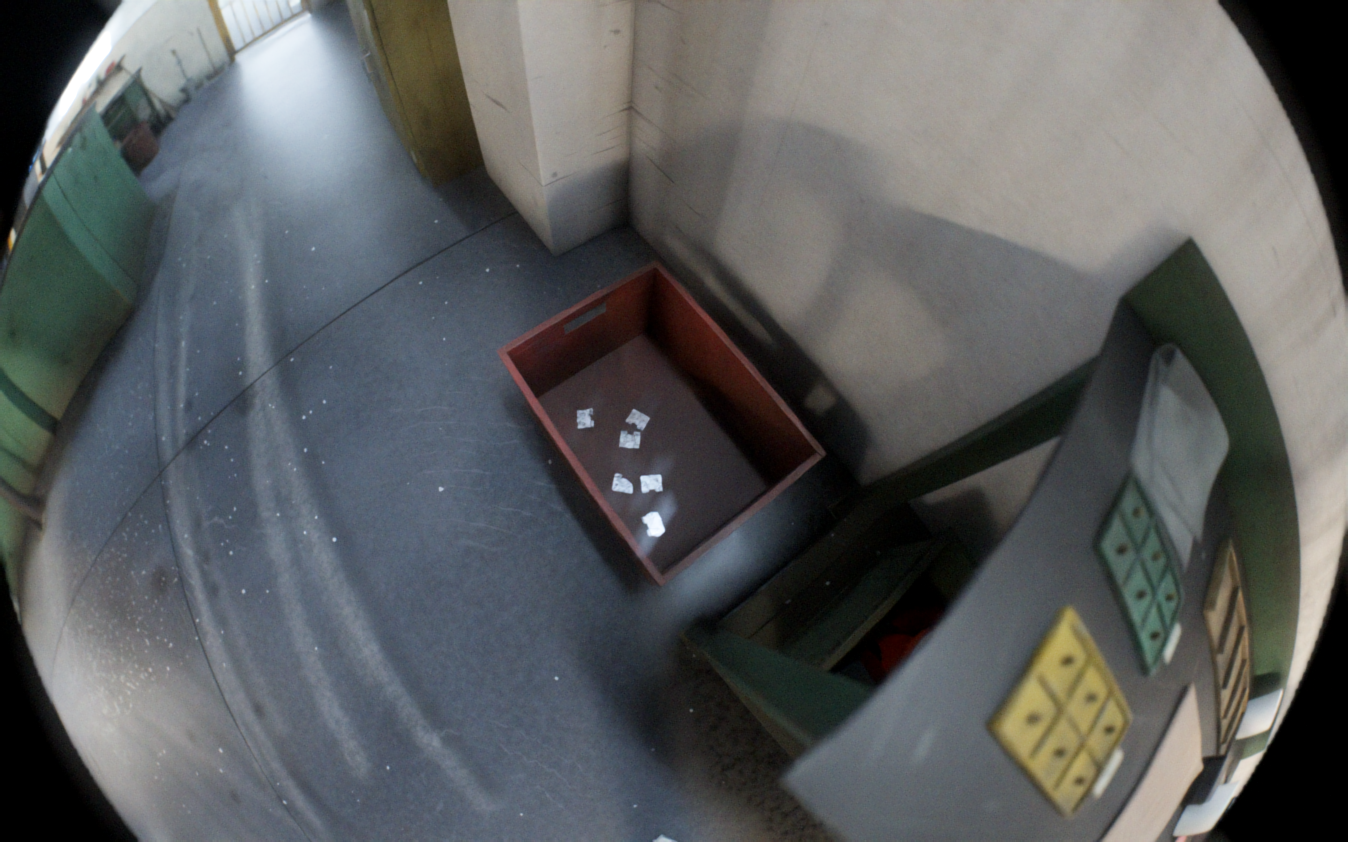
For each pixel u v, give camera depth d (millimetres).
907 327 683
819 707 262
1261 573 182
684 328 987
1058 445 246
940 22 331
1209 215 188
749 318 1078
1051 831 138
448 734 766
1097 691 176
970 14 294
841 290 768
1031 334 485
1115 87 213
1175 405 258
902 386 767
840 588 776
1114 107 229
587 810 734
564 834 702
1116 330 300
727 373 938
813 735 233
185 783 461
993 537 732
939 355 654
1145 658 180
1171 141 190
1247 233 147
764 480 1037
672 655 888
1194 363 264
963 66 350
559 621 894
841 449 1054
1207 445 238
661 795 763
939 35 344
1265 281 143
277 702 707
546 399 1063
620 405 1074
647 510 989
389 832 630
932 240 549
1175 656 184
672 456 1039
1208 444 237
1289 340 126
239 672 709
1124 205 284
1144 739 157
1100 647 192
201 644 706
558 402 1063
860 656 619
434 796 698
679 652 892
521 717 805
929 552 612
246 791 556
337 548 887
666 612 922
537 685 837
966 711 179
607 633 895
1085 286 380
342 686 765
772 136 673
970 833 147
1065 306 418
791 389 1100
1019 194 397
